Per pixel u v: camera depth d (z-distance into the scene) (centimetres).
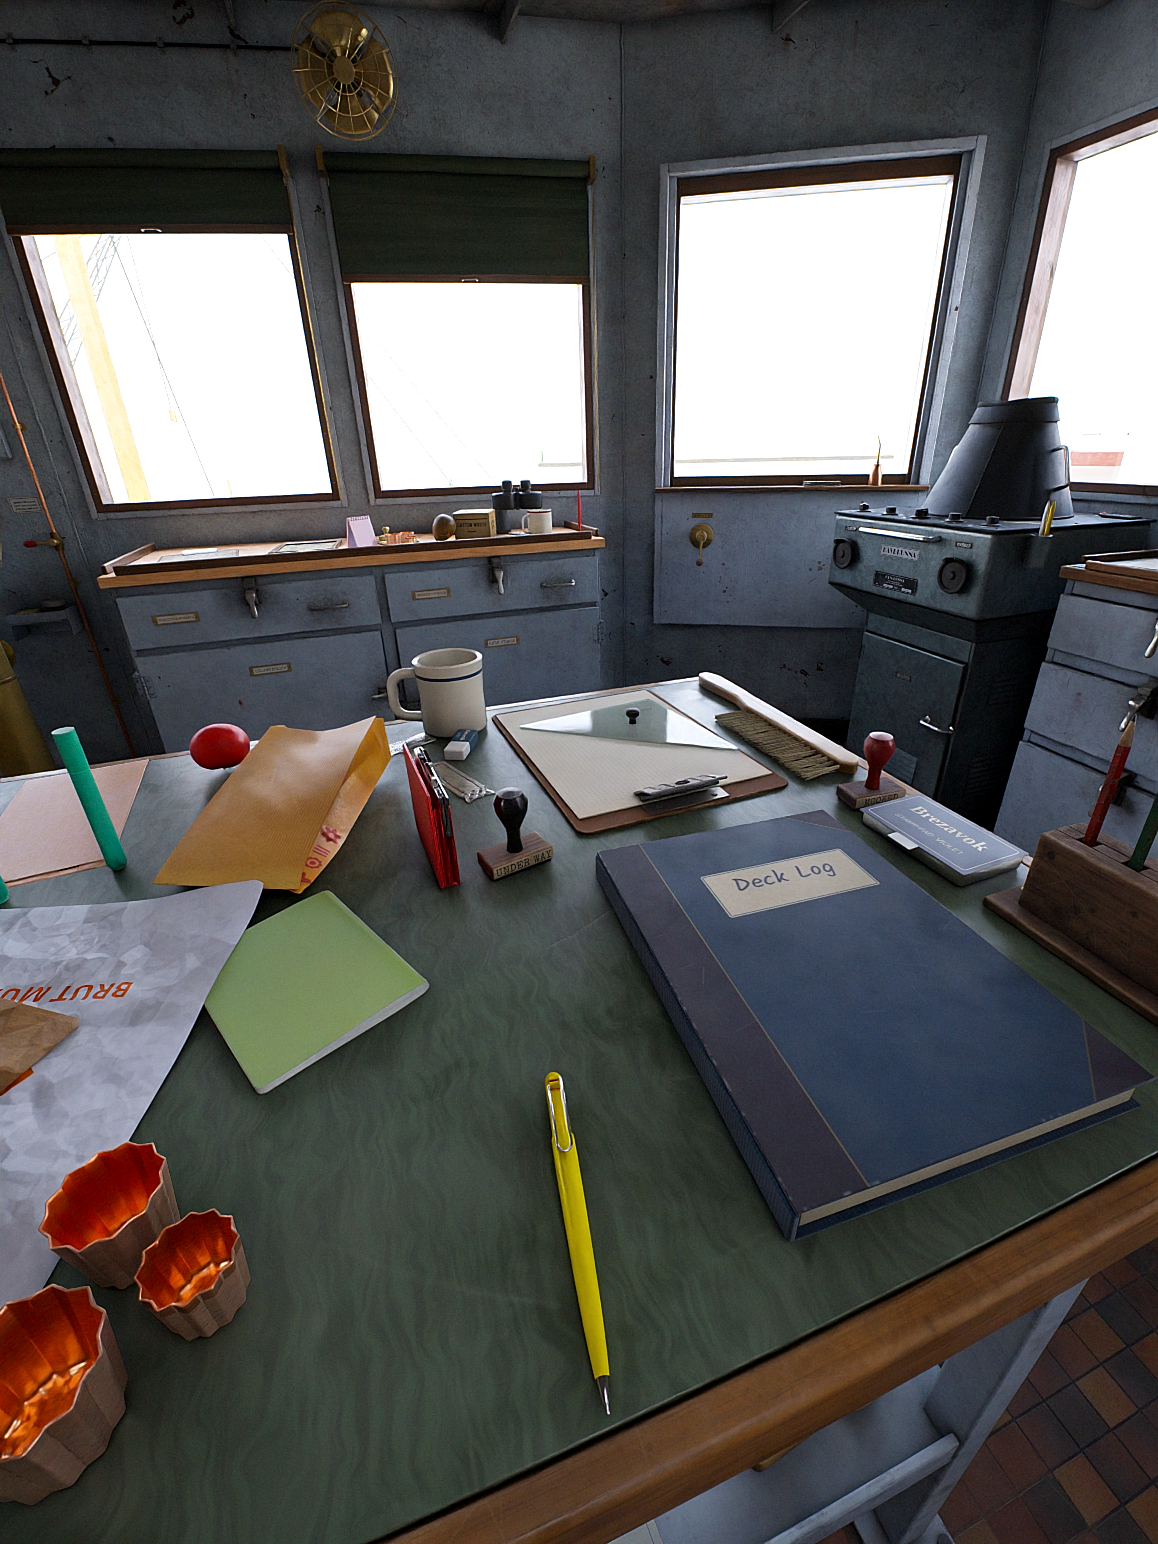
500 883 51.4
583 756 71.1
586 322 224.9
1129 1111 32.3
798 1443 60.9
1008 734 199.0
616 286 222.4
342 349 215.0
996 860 49.9
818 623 252.5
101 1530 20.0
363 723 64.6
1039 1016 35.2
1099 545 168.2
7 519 214.3
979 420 179.1
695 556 250.4
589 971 42.5
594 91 198.4
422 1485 21.0
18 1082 35.4
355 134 192.0
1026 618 171.4
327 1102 34.2
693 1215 28.6
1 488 210.4
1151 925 37.6
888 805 57.9
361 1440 22.0
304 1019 38.5
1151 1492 76.5
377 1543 19.9
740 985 38.0
